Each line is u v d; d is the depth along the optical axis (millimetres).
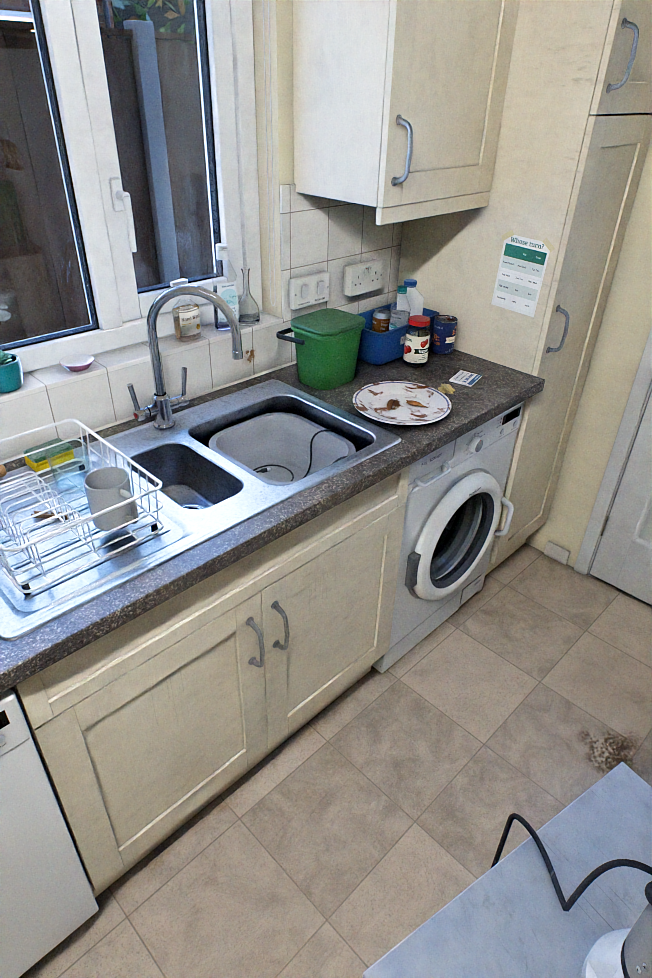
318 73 1480
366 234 1936
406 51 1350
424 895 1506
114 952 1392
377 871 1549
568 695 2012
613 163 1705
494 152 1718
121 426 1564
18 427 1398
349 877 1536
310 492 1335
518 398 1801
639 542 2302
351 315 1777
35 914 1217
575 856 783
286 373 1871
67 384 1439
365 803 1694
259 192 1705
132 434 1525
